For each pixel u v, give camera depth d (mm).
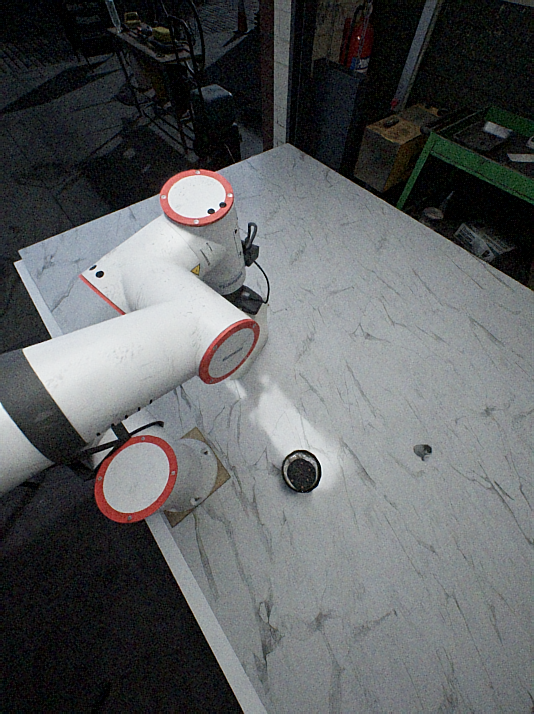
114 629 928
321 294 789
